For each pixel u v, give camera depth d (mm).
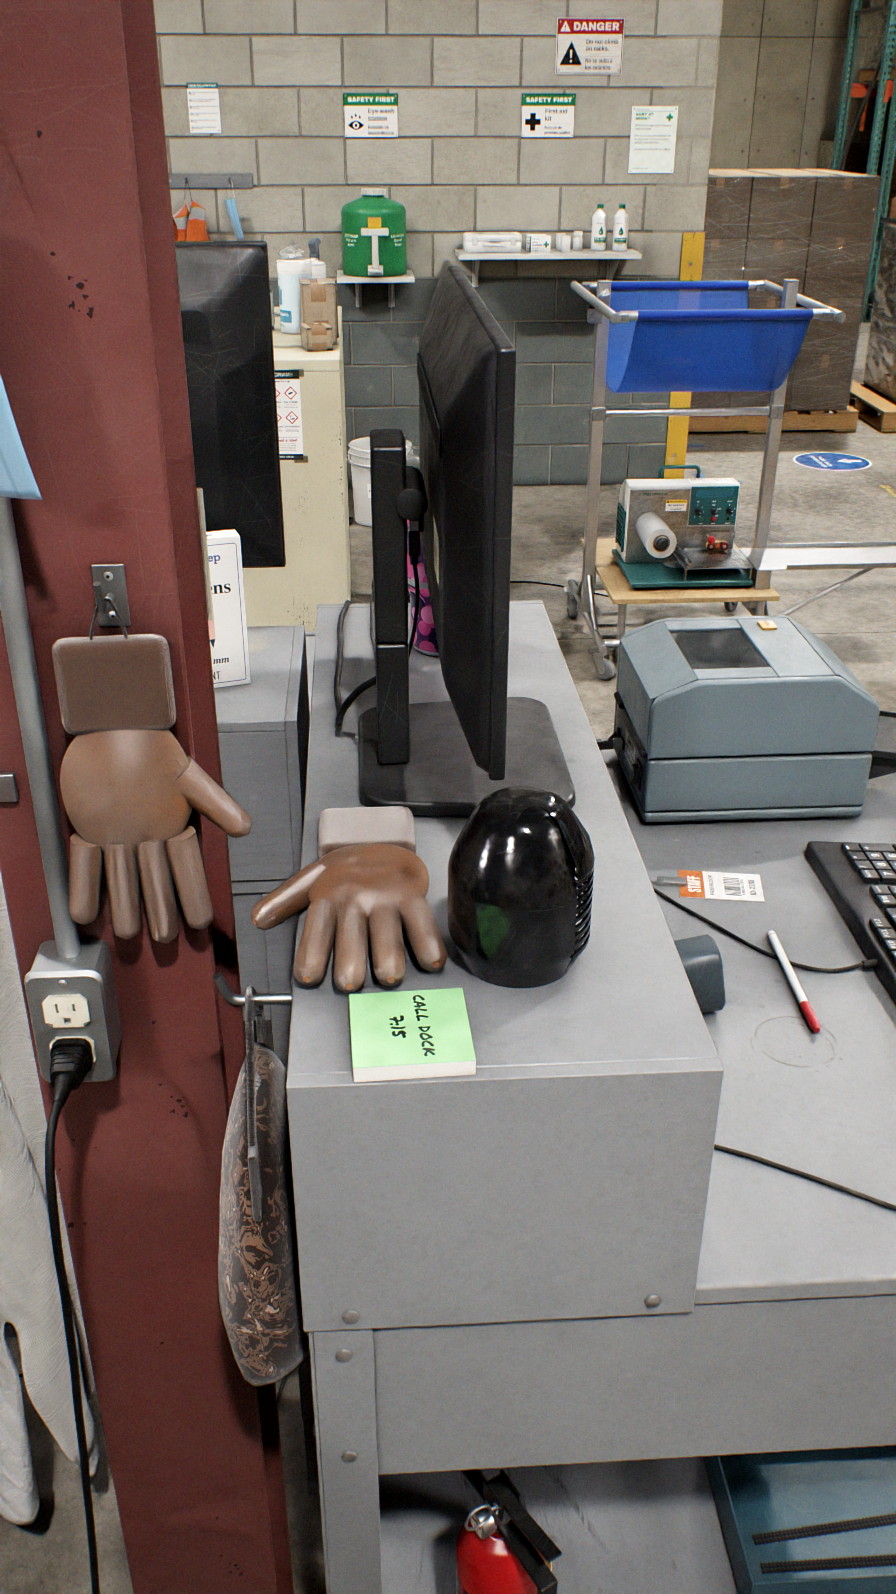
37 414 836
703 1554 1416
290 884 971
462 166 6175
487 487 853
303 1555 1815
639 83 6060
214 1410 1288
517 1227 875
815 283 7653
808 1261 937
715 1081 826
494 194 6241
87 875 956
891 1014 1192
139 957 1034
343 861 993
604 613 5176
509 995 890
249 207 6200
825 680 1424
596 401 4442
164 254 932
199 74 5931
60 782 930
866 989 1225
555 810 864
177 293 946
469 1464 998
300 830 1371
